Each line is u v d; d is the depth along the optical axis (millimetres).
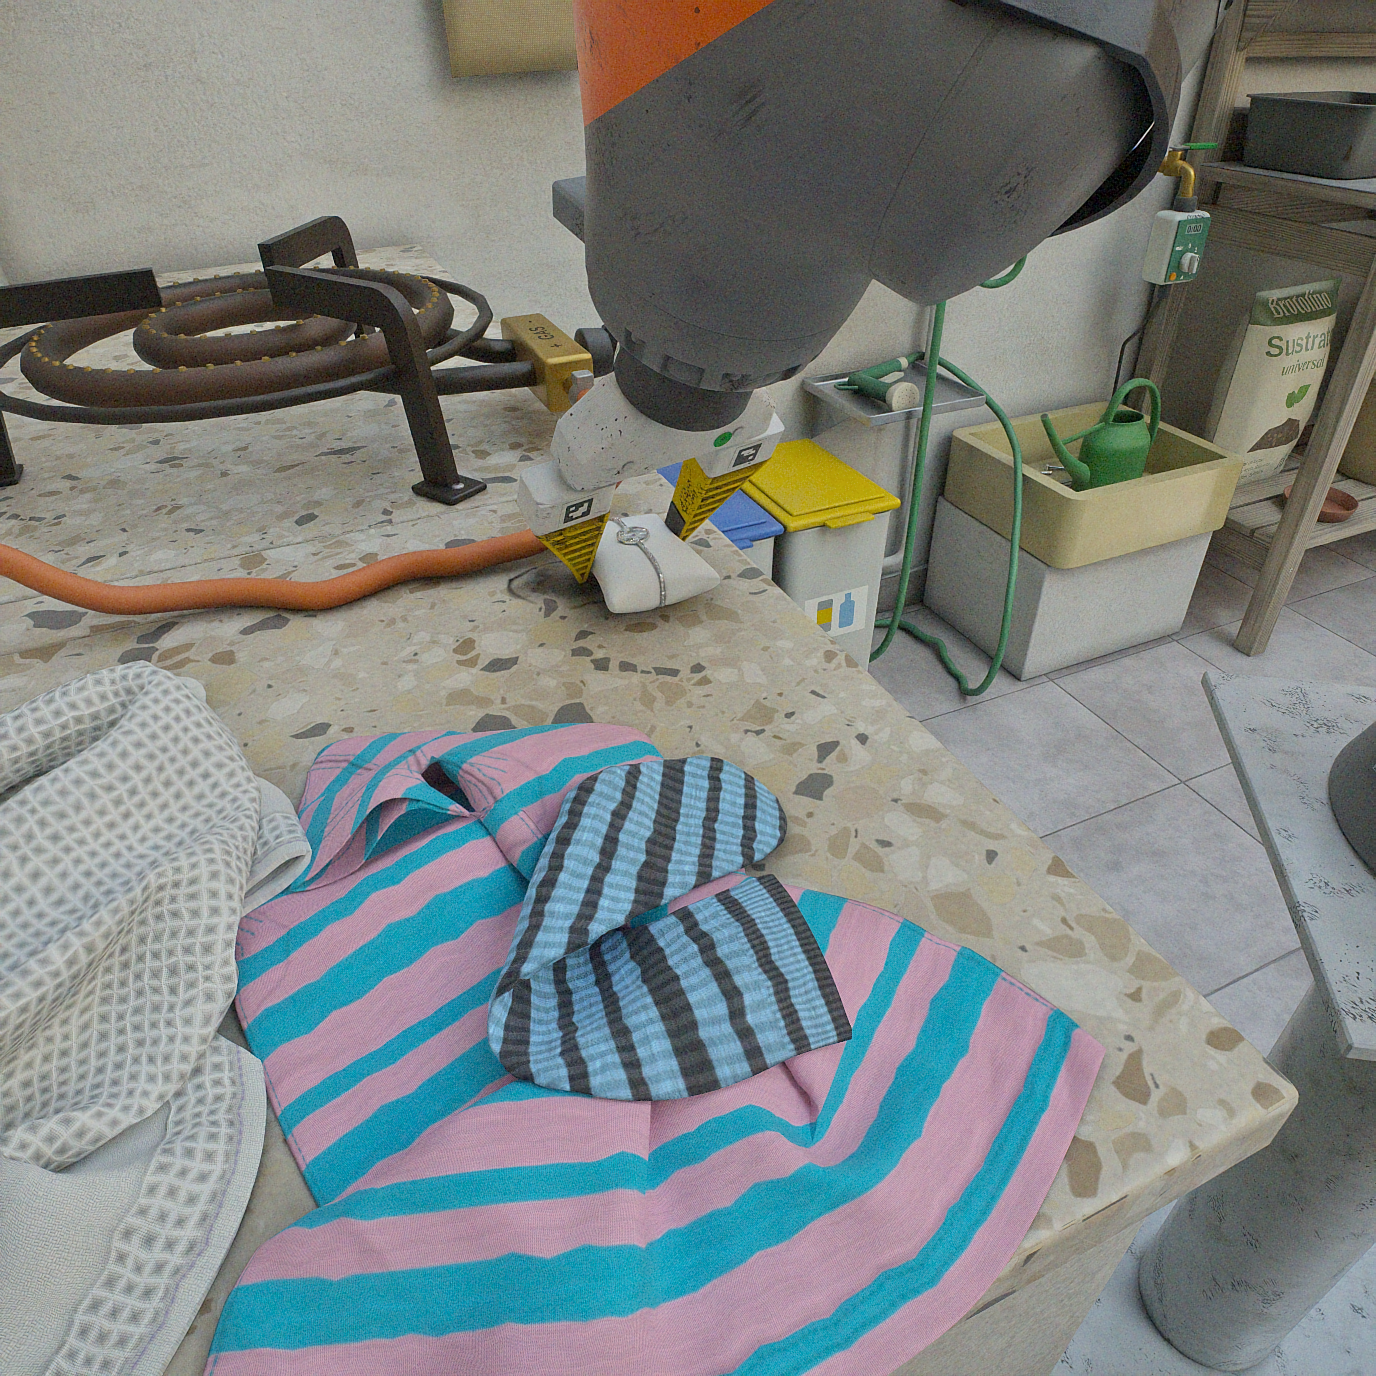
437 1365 210
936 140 217
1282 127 1592
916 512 1623
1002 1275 234
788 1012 264
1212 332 2041
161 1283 227
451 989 298
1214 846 1483
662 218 272
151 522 588
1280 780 613
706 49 217
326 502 606
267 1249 227
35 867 295
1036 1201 243
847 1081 269
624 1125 237
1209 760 1651
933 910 325
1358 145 1508
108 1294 224
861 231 245
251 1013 290
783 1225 233
